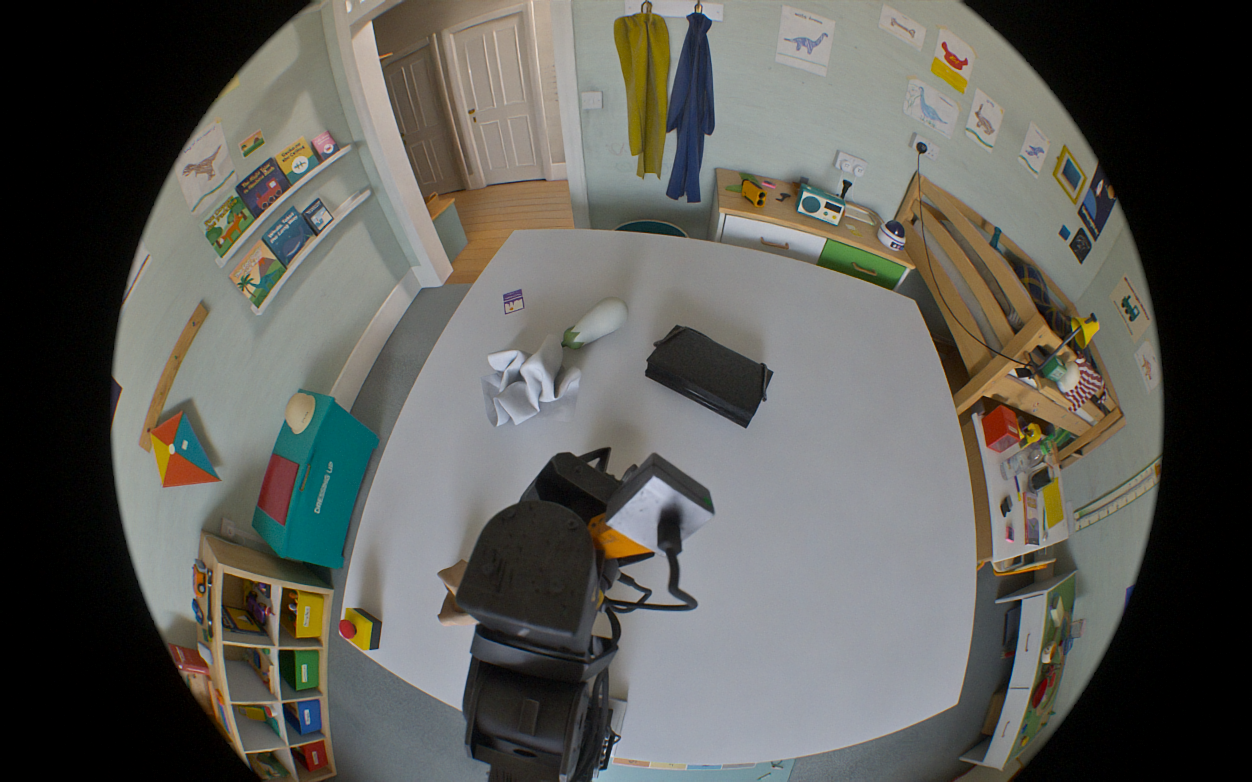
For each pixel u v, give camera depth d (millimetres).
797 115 842
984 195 692
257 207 508
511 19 1159
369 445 1369
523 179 2888
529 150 2560
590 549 151
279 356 960
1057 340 360
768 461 604
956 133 532
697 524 167
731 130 992
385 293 1706
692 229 1504
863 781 552
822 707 365
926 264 919
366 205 1265
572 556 147
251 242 578
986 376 625
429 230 1715
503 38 1346
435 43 1177
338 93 574
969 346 716
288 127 427
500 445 620
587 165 1247
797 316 787
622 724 378
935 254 892
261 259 669
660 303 796
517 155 2609
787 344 740
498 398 580
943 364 1676
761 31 536
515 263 893
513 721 117
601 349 727
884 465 591
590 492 222
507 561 141
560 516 164
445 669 405
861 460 599
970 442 743
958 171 688
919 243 941
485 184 2918
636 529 169
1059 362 352
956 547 481
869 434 627
